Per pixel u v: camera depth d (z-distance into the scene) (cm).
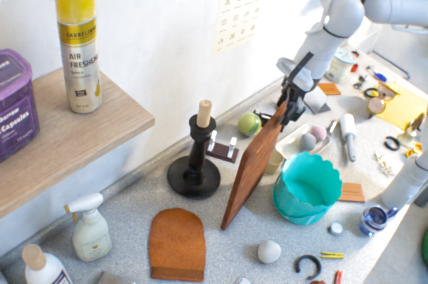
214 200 106.6
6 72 44.1
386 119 145.0
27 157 49.1
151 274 87.3
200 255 92.8
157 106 96.0
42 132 52.7
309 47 71.2
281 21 119.2
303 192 112.5
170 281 87.7
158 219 98.2
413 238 212.0
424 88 232.7
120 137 54.5
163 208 102.3
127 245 92.8
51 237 89.9
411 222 220.8
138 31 74.3
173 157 115.5
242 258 94.9
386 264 197.1
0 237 76.3
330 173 107.4
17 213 77.0
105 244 86.0
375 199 114.7
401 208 109.3
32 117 48.7
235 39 104.6
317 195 112.4
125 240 93.7
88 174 90.3
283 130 131.1
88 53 49.1
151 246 92.8
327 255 98.4
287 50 137.0
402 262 198.8
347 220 107.6
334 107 144.9
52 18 56.4
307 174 113.3
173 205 103.5
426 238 205.0
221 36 98.4
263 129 81.8
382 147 132.8
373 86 160.8
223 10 91.7
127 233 95.2
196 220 100.1
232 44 105.0
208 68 103.5
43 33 56.9
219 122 125.6
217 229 100.1
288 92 82.7
